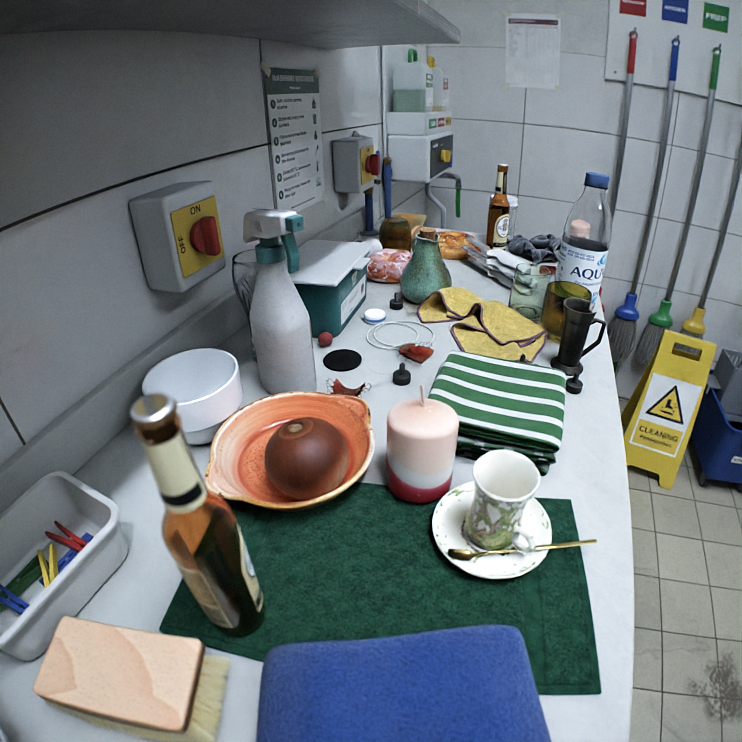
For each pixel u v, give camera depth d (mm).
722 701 827
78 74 375
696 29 1067
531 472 358
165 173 546
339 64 914
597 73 1322
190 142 573
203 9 385
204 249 546
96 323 497
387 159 1268
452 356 590
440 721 233
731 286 1516
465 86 1539
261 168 750
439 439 396
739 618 1021
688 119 1269
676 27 1096
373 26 586
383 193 1361
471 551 374
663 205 1484
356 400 522
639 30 1161
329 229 1023
